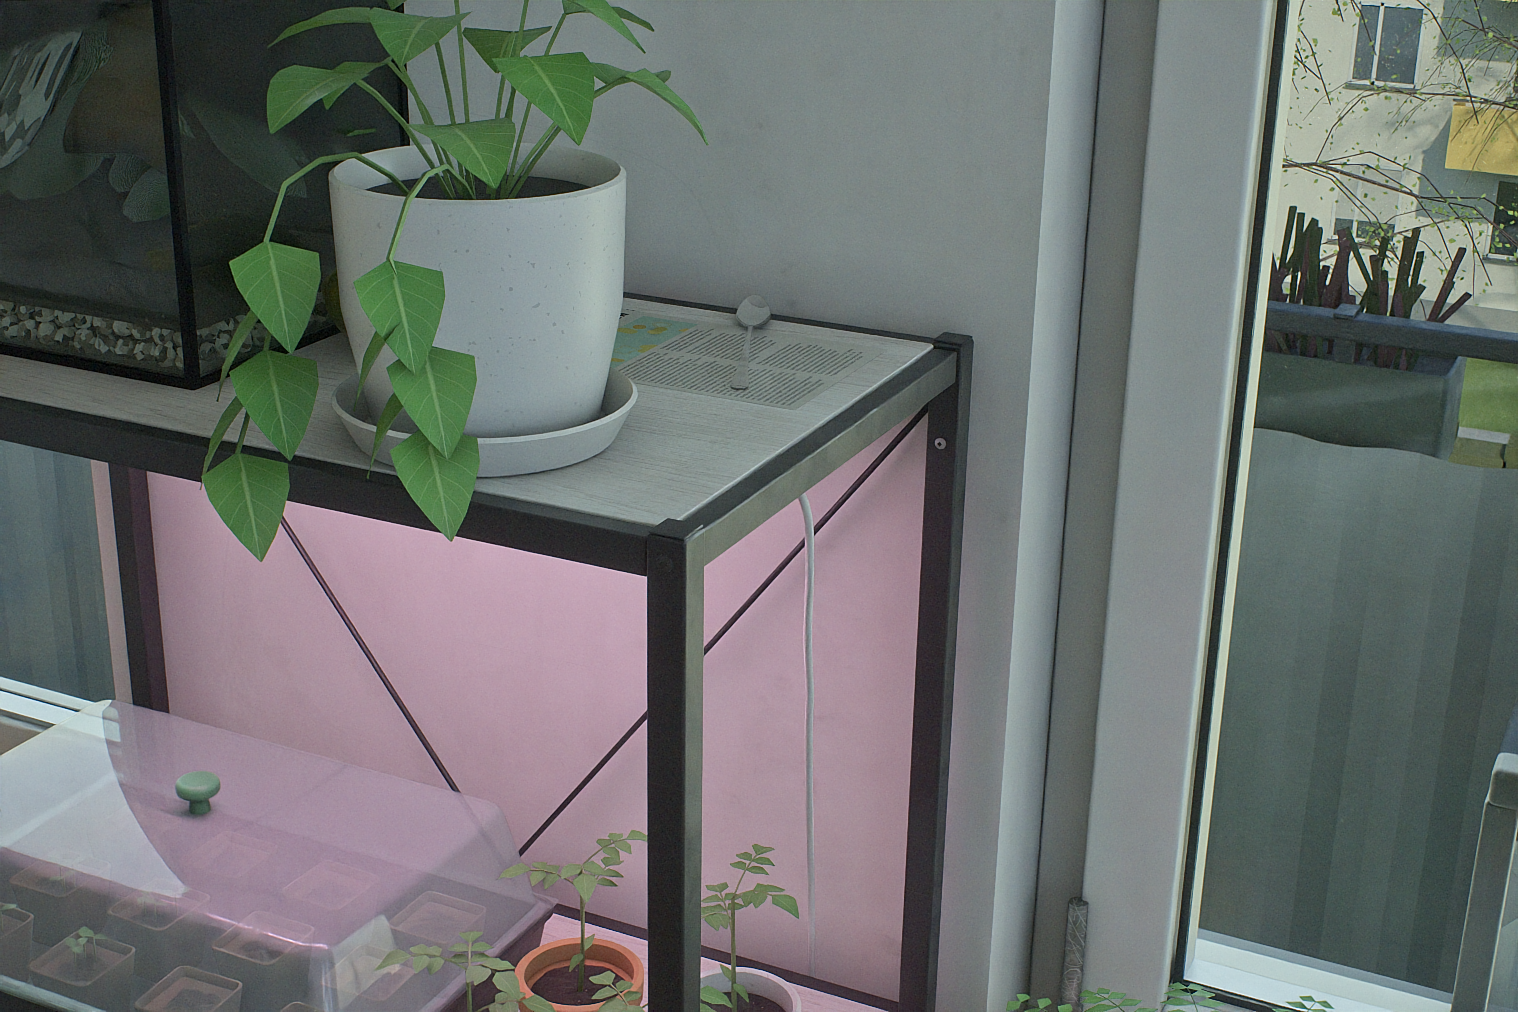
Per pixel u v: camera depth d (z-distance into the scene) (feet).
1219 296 3.952
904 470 4.121
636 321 3.991
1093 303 4.145
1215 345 3.987
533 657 4.700
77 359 3.641
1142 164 4.010
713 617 4.442
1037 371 3.974
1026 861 4.541
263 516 3.053
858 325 4.063
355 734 5.025
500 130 2.846
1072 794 4.531
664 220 4.181
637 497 3.094
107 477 5.118
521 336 3.072
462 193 3.154
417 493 2.853
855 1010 4.444
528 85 2.898
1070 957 4.546
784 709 4.437
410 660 4.868
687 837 3.099
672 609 2.960
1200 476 4.086
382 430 2.918
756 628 4.402
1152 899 4.443
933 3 3.784
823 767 4.441
